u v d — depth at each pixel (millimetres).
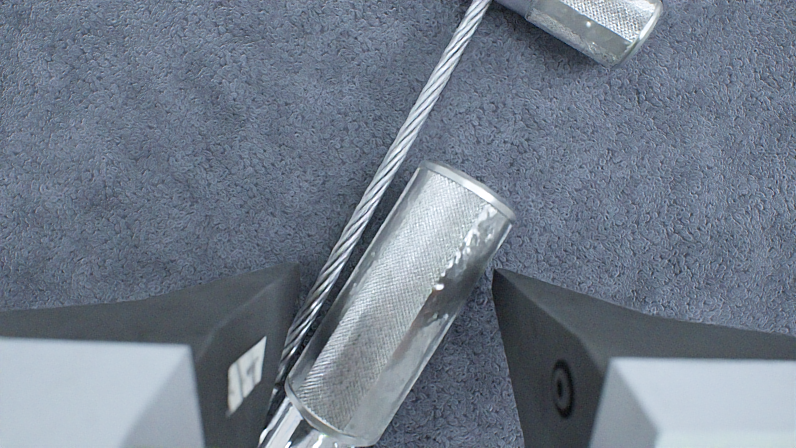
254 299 77
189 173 120
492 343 120
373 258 99
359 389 94
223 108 121
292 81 121
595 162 122
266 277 94
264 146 120
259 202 120
